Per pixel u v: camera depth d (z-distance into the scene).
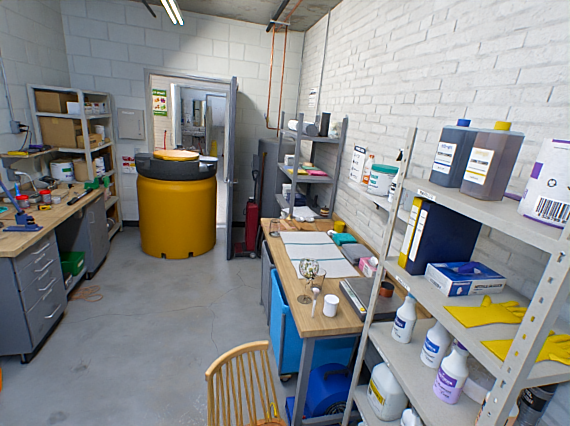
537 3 1.048
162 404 1.837
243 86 3.987
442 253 1.103
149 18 3.490
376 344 1.258
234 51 3.815
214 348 2.301
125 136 3.786
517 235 0.676
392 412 1.315
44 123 2.861
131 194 4.129
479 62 1.276
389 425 1.315
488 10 1.239
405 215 1.431
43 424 1.658
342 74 2.715
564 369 0.730
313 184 3.477
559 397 0.959
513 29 1.134
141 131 3.809
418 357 1.192
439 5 1.520
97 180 2.915
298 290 1.625
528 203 0.742
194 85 6.568
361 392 1.459
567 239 0.578
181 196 3.294
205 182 3.470
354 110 2.454
